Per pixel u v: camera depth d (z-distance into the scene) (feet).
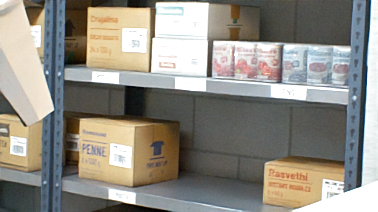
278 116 9.575
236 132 9.896
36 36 9.923
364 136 7.258
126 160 9.126
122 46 9.238
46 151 9.532
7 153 10.001
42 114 1.081
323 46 7.734
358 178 7.502
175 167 9.641
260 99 9.693
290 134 9.502
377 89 7.167
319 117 9.291
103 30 9.393
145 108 10.623
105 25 9.371
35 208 11.790
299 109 9.422
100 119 9.548
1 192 12.152
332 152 9.227
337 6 9.102
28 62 1.078
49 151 9.508
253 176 9.800
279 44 8.031
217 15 8.619
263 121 9.687
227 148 9.977
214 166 10.093
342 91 7.504
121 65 9.259
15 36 1.065
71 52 10.163
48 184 9.543
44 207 9.594
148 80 8.696
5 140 10.014
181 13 8.696
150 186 9.218
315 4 9.245
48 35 9.420
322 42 9.223
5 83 1.059
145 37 9.028
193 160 10.258
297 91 7.742
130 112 10.563
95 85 11.060
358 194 2.714
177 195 8.784
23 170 9.832
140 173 9.168
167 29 8.820
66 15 10.137
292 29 9.417
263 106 9.676
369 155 7.239
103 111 11.008
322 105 9.263
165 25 8.834
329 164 8.510
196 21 8.576
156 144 9.341
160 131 9.371
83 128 9.511
